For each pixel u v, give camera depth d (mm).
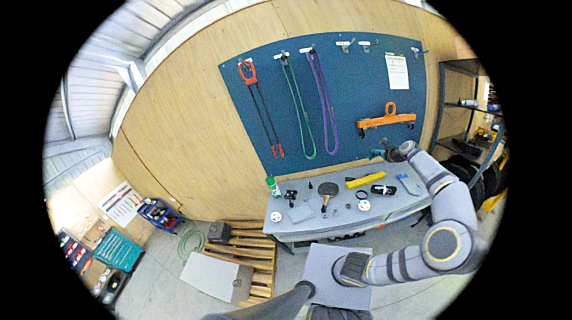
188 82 554
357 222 473
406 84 387
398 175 562
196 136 811
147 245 1347
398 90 434
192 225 1818
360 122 572
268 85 565
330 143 746
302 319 353
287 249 839
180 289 634
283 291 659
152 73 460
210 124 746
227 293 471
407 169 573
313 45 329
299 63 472
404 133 598
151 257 1069
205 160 951
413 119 467
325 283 249
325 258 344
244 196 1202
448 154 569
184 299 511
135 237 1256
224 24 316
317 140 744
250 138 779
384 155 315
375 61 369
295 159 850
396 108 511
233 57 462
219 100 641
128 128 774
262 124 713
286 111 651
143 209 1404
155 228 1875
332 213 546
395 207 418
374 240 814
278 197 810
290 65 440
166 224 1684
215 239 1177
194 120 730
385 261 117
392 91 453
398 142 653
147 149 943
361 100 543
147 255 1097
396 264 90
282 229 581
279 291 665
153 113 684
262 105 640
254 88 580
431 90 328
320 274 289
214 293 462
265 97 609
